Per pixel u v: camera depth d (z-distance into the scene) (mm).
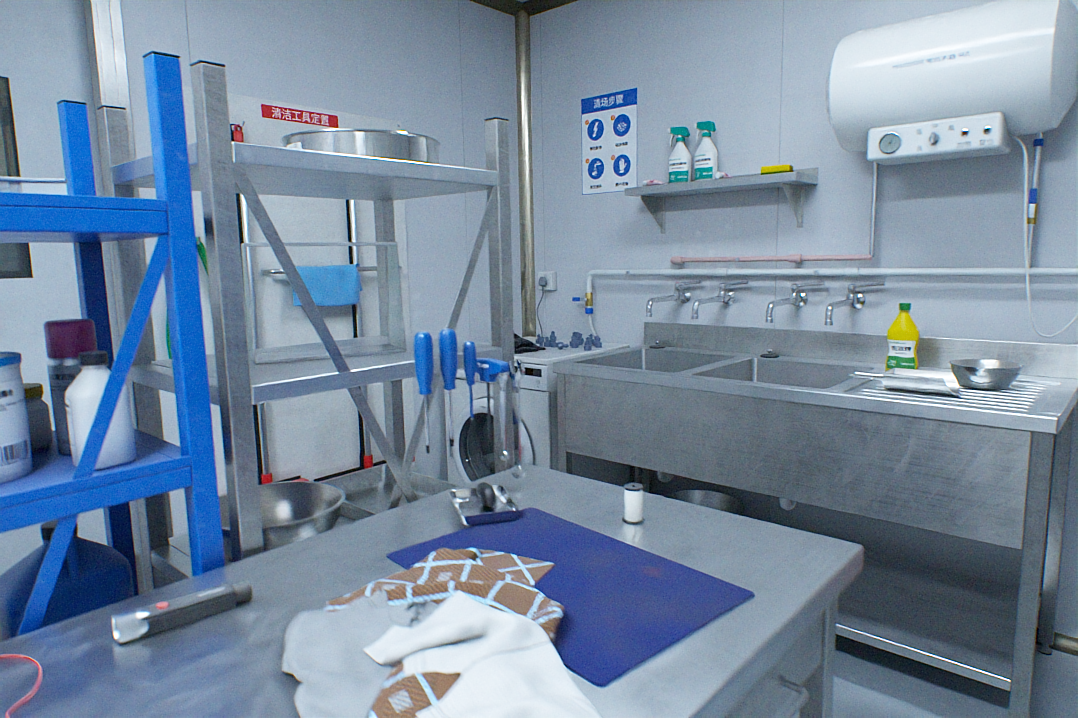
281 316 2505
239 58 2331
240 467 1031
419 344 1103
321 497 1410
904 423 1797
